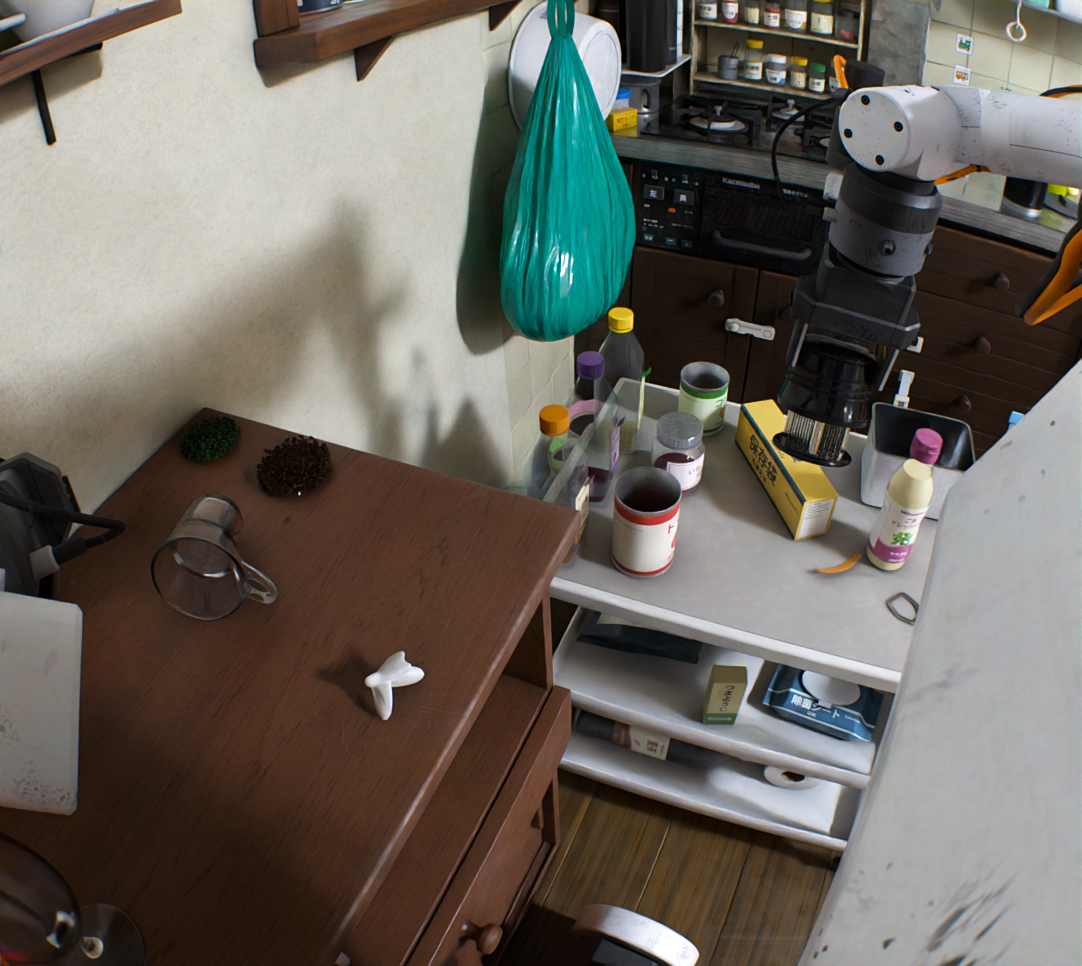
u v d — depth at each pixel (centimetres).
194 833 43.7
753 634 82.4
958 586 8.2
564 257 120.7
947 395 158.7
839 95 48.5
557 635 158.7
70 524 33.1
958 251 136.6
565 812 128.6
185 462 72.6
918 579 86.2
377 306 108.9
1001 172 44.3
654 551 86.1
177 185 67.3
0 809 43.1
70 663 17.0
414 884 65.9
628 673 112.5
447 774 75.2
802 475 91.2
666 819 126.4
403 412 124.1
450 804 72.5
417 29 96.0
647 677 111.8
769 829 111.7
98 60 52.4
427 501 67.0
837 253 60.5
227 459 72.6
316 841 43.8
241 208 77.2
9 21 35.7
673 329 181.0
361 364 109.0
